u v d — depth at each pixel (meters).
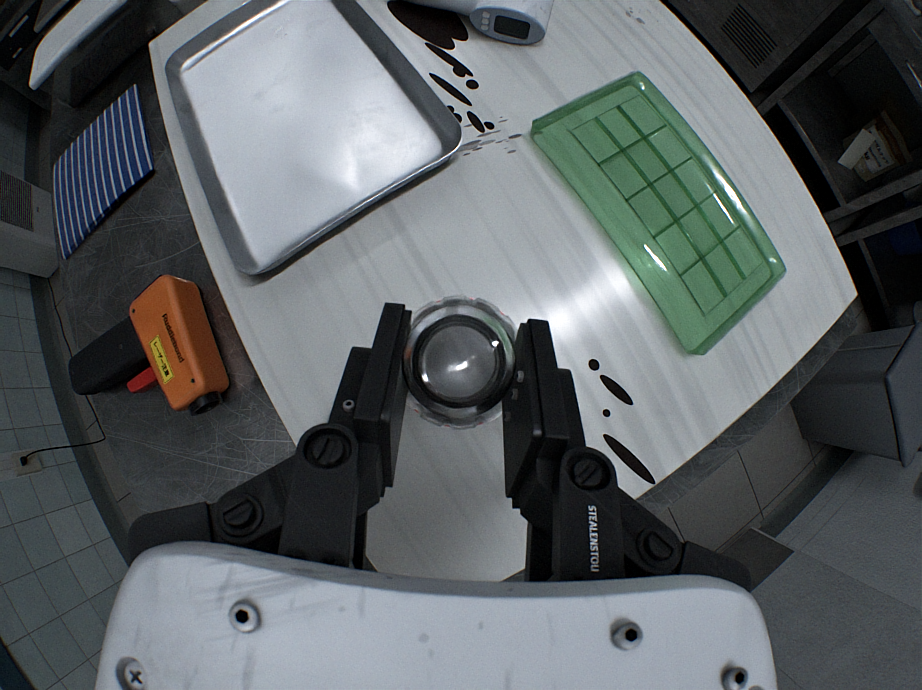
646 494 0.280
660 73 0.272
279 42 0.270
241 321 0.256
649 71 0.272
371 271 0.259
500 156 0.265
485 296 0.258
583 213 0.263
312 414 0.252
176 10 0.310
